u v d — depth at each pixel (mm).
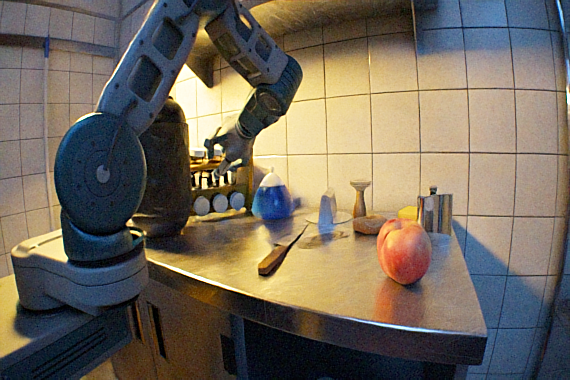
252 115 596
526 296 607
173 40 333
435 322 282
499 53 605
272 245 594
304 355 733
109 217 262
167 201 602
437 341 266
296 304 361
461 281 358
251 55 425
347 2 691
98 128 250
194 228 742
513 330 628
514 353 624
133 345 672
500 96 619
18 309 272
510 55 588
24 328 241
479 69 642
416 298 339
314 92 903
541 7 508
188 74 1186
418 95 745
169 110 607
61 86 1175
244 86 1039
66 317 291
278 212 790
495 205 653
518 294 621
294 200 978
